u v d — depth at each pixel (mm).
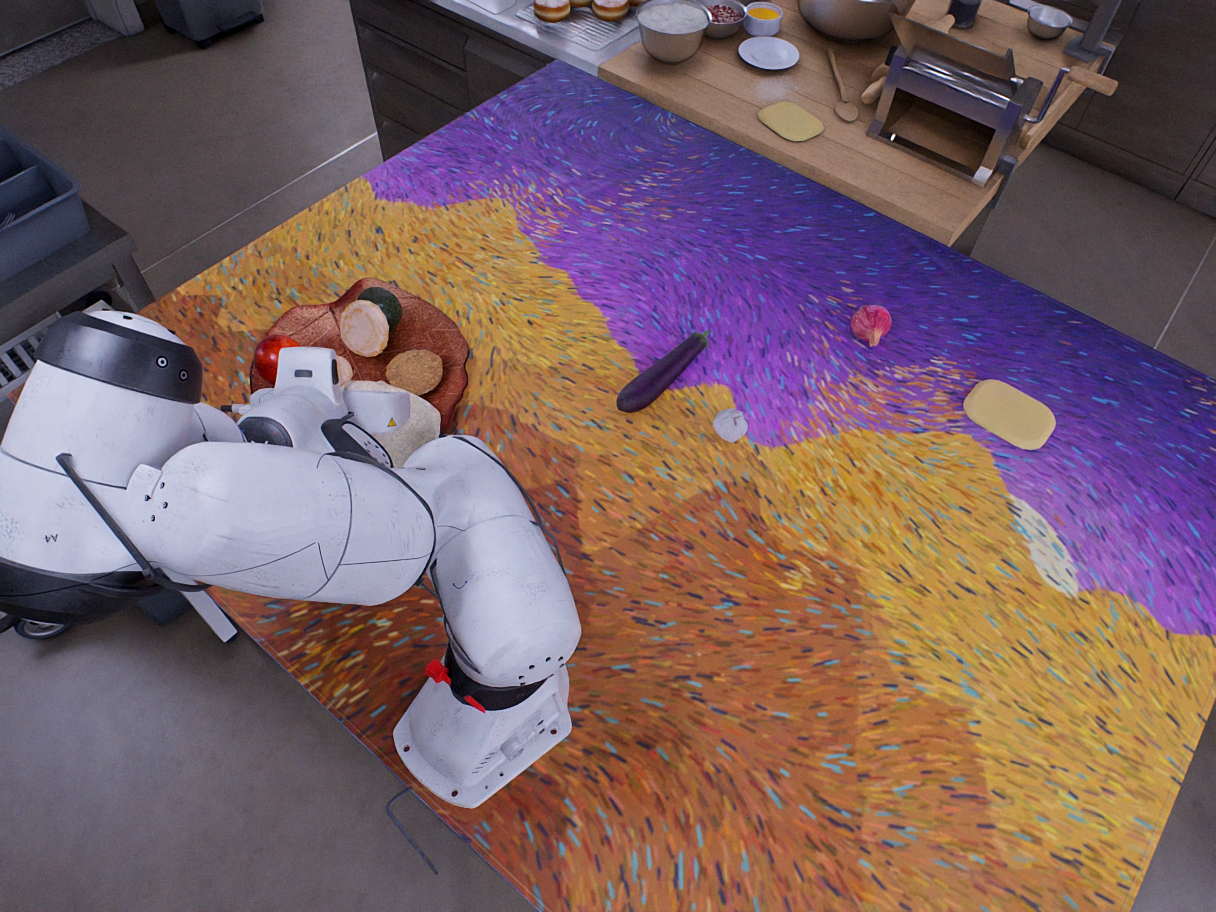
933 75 1660
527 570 718
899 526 1210
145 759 1866
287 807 1819
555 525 1192
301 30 3674
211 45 3585
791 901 923
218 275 1463
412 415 1270
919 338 1428
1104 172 3260
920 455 1285
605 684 1061
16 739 1879
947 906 924
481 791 972
